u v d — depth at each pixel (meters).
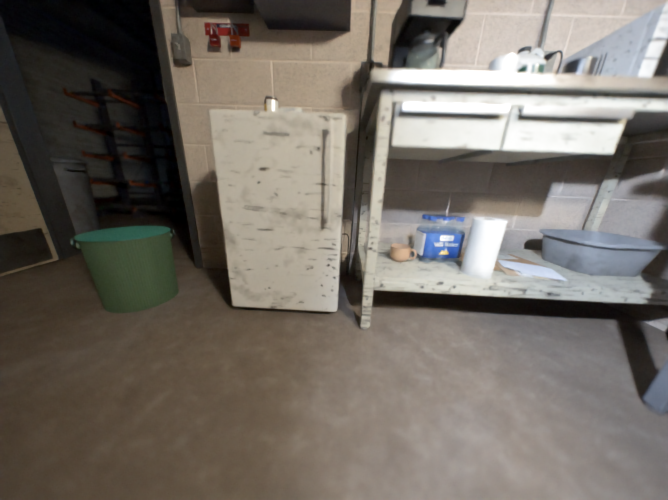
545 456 0.508
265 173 0.791
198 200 1.345
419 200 1.297
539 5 1.007
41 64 3.634
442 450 0.511
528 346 0.862
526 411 0.609
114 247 0.874
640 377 0.738
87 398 0.596
